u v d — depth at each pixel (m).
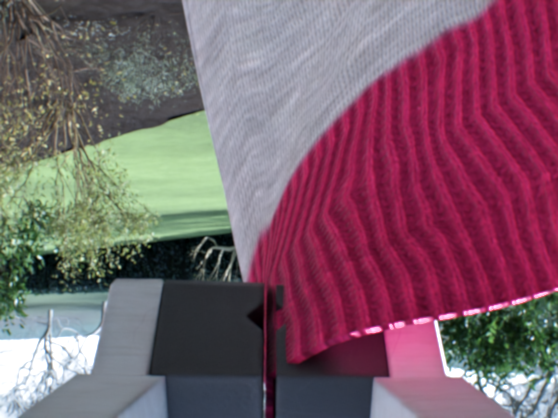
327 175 0.105
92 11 3.604
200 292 0.101
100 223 4.973
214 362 0.092
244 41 0.118
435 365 0.092
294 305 0.098
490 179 0.092
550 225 0.088
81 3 3.527
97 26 3.828
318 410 0.093
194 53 0.125
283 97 0.114
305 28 0.113
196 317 0.098
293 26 0.114
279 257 0.108
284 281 0.103
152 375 0.091
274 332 0.098
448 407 0.086
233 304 0.100
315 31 0.112
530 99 0.089
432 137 0.096
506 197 0.090
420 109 0.097
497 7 0.092
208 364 0.092
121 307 0.099
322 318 0.093
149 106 5.213
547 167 0.088
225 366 0.092
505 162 0.091
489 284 0.089
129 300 0.100
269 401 0.095
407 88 0.099
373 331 0.090
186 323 0.097
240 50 0.118
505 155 0.091
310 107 0.110
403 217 0.096
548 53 0.088
